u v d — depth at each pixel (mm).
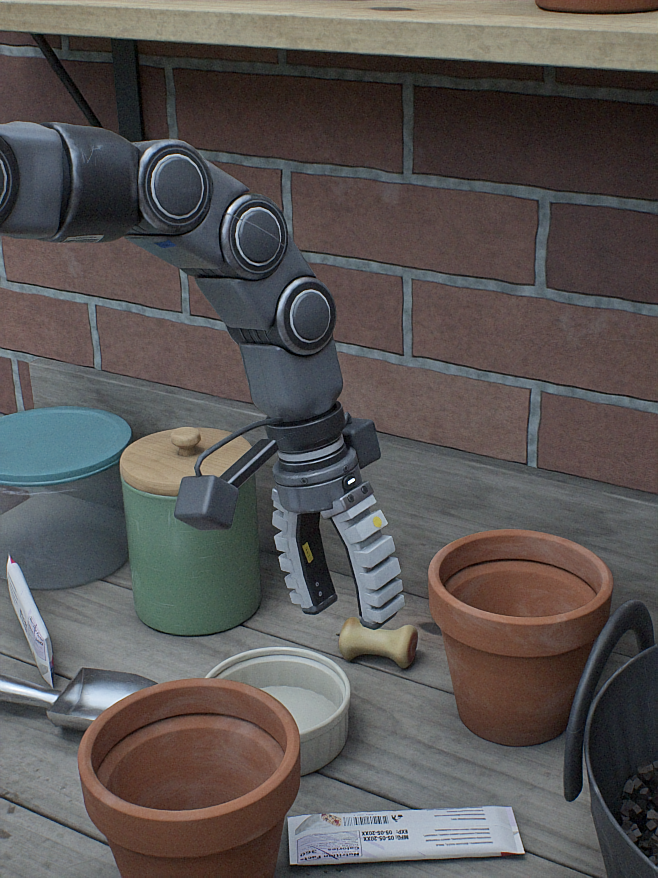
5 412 1343
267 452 709
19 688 966
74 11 874
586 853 830
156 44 1070
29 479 1083
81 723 930
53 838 855
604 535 997
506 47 725
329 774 908
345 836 828
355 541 737
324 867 825
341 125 1008
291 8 811
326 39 782
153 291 1174
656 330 935
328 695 970
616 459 991
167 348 1191
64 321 1248
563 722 934
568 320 968
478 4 807
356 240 1040
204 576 1046
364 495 741
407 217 1008
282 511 771
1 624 1094
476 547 966
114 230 626
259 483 1165
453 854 822
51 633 1079
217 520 670
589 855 829
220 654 1045
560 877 812
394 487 1087
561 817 862
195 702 808
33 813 878
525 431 1024
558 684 900
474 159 959
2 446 1139
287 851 839
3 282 1272
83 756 740
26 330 1281
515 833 839
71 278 1222
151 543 1039
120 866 749
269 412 732
